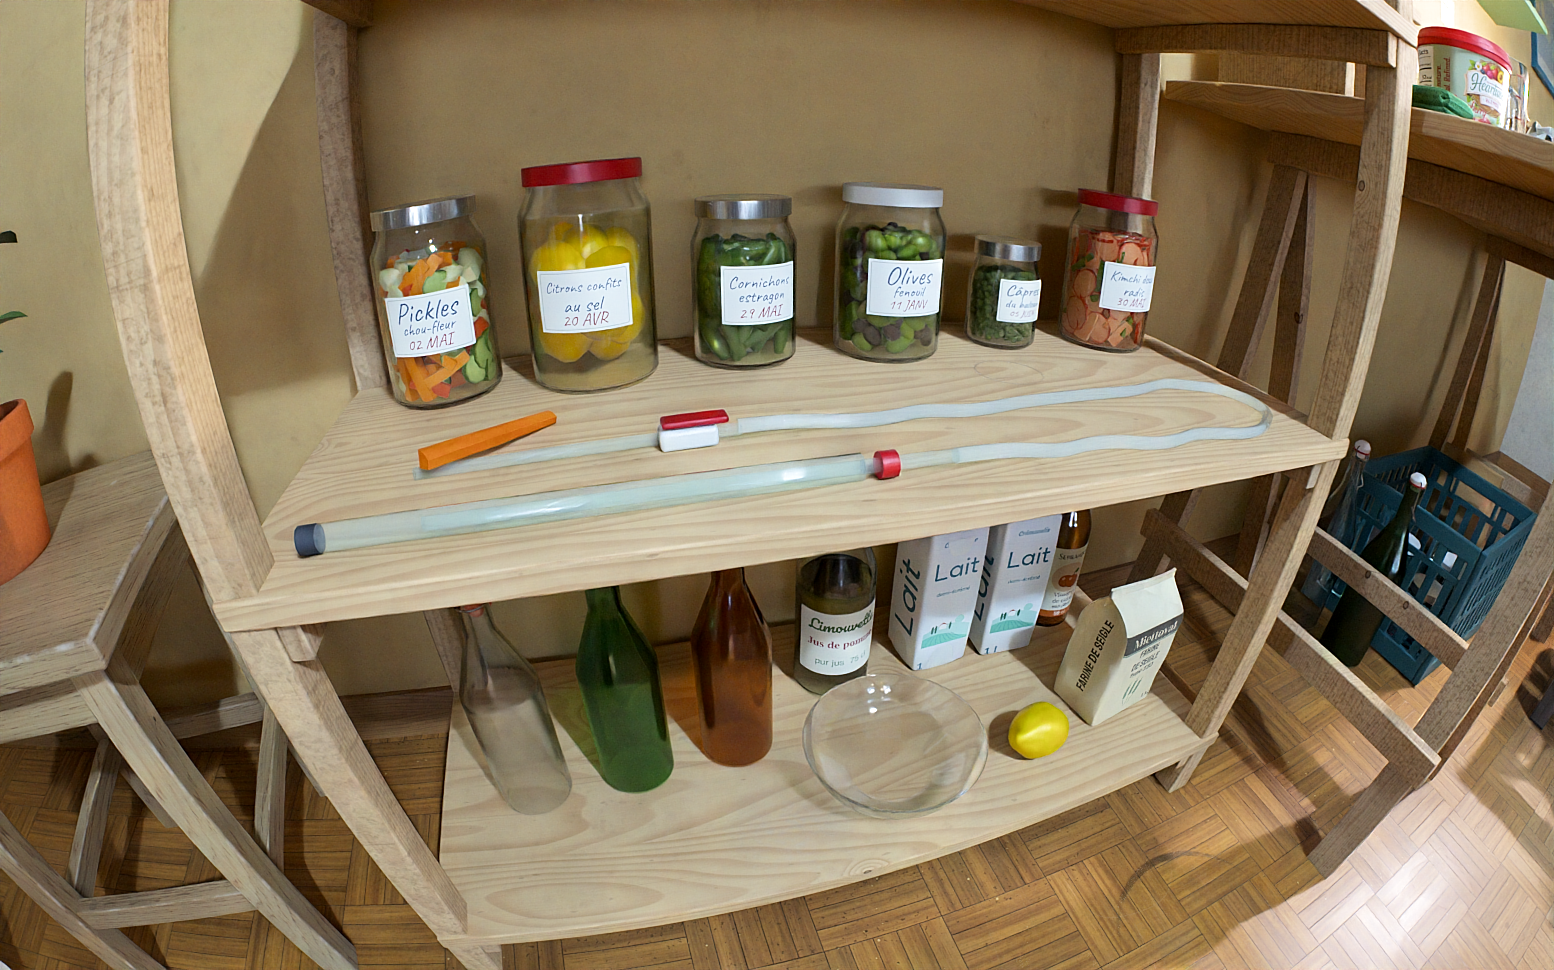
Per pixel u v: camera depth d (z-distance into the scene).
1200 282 0.756
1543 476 1.283
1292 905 0.505
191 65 0.353
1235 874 0.557
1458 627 0.731
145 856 0.493
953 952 0.531
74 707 0.255
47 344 0.401
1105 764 0.607
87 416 0.453
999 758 0.625
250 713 0.561
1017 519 0.365
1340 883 0.509
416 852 0.397
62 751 0.577
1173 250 0.721
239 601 0.261
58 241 0.364
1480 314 0.922
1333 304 0.853
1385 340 0.945
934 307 0.533
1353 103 0.383
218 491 0.240
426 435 0.426
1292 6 0.315
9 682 0.204
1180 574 1.016
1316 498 0.472
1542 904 0.356
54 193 0.340
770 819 0.570
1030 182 0.635
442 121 0.466
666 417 0.400
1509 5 0.533
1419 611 0.625
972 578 0.692
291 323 0.502
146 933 0.409
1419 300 0.931
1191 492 0.798
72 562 0.289
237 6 0.344
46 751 0.564
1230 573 0.720
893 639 0.773
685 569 0.320
